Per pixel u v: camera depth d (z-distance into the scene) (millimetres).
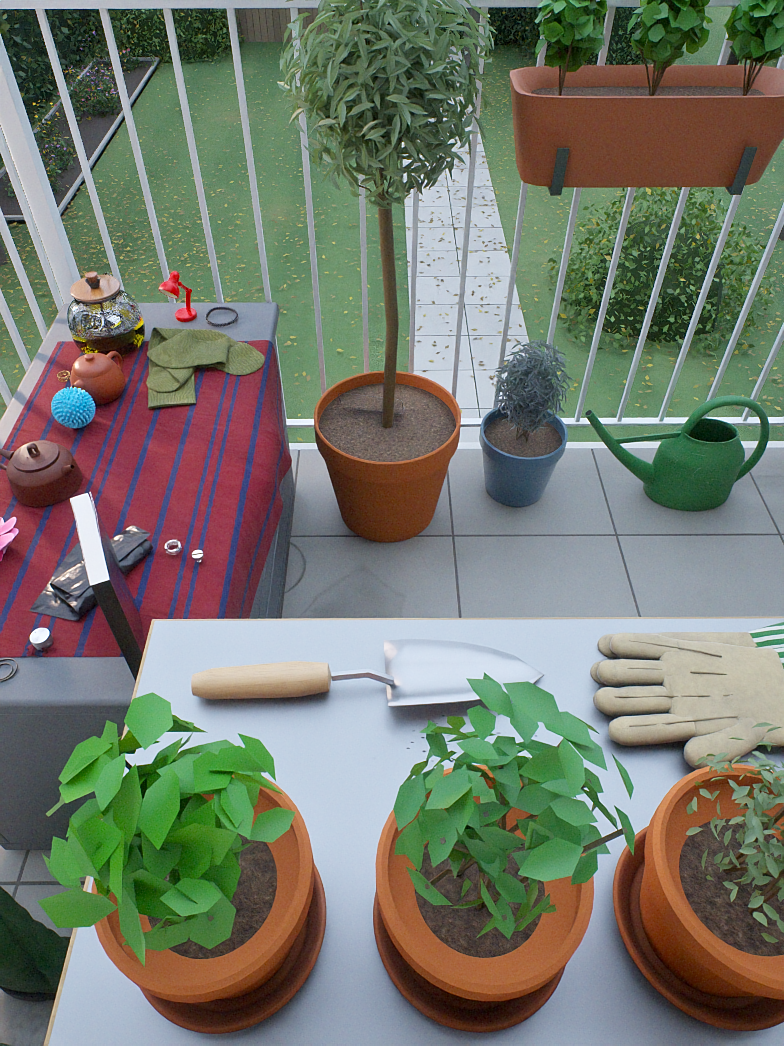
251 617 1293
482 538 1822
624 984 486
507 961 418
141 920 433
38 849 1307
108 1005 478
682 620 681
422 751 595
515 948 425
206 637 669
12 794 1137
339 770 585
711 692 605
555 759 318
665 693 605
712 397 1907
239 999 474
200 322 1502
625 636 641
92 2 1271
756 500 1909
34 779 1098
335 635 670
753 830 366
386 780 579
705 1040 465
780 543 1809
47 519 1133
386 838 436
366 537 1813
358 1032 468
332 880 529
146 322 1502
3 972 1035
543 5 1195
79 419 1244
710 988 453
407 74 1230
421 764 395
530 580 1734
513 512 1882
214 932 353
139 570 1065
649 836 447
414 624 678
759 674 616
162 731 371
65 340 1459
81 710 934
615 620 681
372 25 1076
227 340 1426
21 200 1451
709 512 1880
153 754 594
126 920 339
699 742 576
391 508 1692
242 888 447
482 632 672
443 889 446
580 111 1239
